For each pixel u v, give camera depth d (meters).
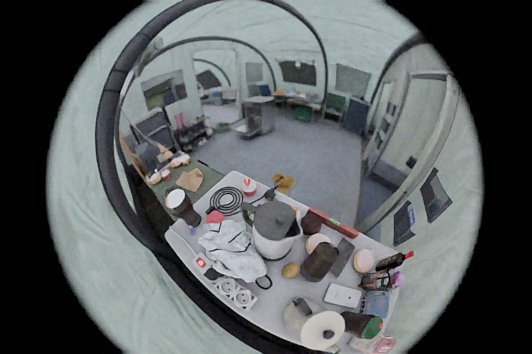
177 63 1.248
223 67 3.648
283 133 2.691
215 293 0.307
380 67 1.222
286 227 0.278
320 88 3.048
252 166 1.938
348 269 0.344
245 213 0.378
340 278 0.327
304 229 0.422
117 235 0.260
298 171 1.860
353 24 0.460
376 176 1.668
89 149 0.136
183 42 1.006
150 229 1.006
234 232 0.409
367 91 2.184
